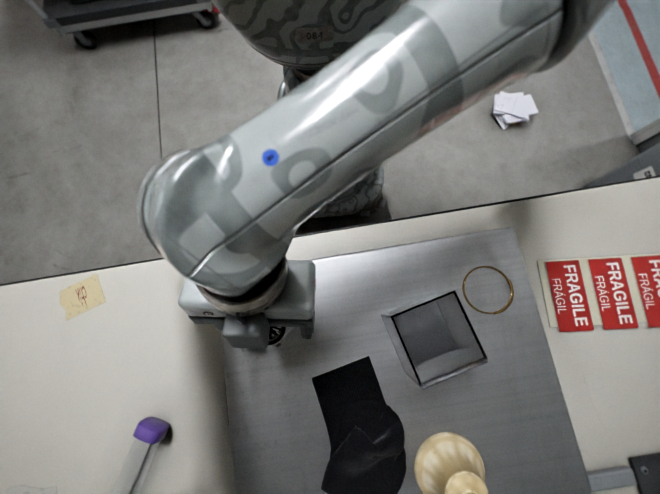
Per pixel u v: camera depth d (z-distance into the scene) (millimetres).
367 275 416
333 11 454
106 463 438
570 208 487
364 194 1197
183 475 432
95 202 1513
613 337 447
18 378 466
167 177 143
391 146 159
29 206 1522
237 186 148
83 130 1596
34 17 1753
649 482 405
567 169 1460
